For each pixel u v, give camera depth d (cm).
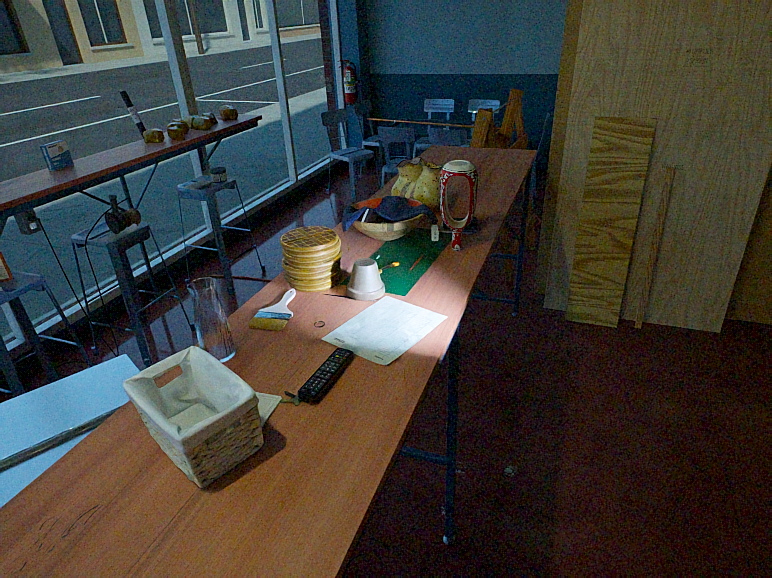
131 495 94.9
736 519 207.8
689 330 322.5
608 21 274.2
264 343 135.8
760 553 195.4
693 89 273.7
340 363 123.6
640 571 190.3
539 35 561.3
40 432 149.0
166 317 357.7
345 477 96.5
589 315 330.5
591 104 292.3
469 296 156.4
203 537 86.8
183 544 85.8
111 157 313.4
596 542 200.6
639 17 269.1
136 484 97.0
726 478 225.5
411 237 193.1
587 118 295.8
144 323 351.8
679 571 190.0
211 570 81.7
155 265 385.2
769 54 257.9
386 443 103.5
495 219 206.3
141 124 347.5
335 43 606.2
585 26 278.5
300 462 100.0
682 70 272.0
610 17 273.2
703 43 264.7
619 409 263.6
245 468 99.2
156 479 97.8
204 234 433.8
